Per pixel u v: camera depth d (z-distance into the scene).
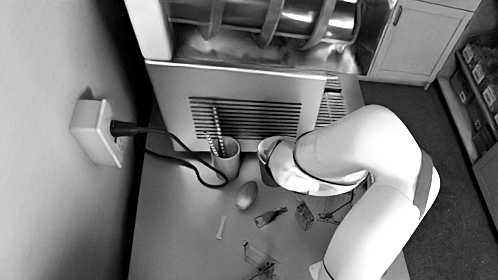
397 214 0.378
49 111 0.485
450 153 2.323
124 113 0.791
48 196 0.475
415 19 1.997
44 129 0.471
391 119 0.401
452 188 2.163
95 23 0.649
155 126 0.866
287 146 0.576
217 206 0.810
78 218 0.557
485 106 2.120
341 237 0.381
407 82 2.540
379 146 0.392
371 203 0.382
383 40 2.078
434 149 2.294
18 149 0.415
